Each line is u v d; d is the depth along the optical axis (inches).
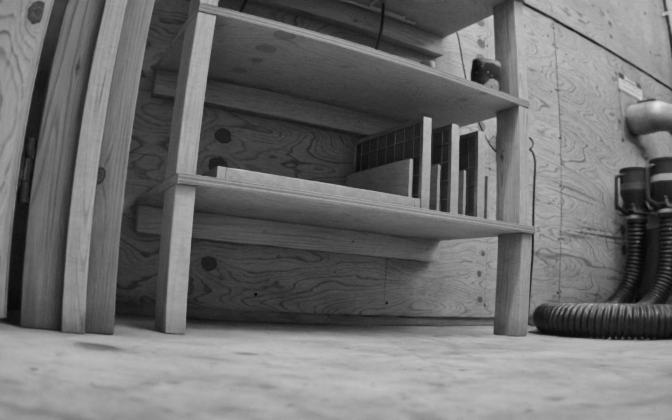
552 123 83.87
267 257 59.05
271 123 60.32
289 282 60.08
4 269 28.68
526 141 57.25
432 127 68.29
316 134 62.94
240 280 57.39
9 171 28.13
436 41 70.93
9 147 28.21
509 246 56.63
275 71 53.01
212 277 55.94
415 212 48.06
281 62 50.69
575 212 85.09
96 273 32.83
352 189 45.52
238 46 47.30
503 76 59.51
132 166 52.62
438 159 55.70
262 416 15.96
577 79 88.66
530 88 81.90
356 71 51.99
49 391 15.36
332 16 63.30
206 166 56.42
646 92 101.52
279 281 59.52
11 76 28.45
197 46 40.38
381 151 58.56
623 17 100.24
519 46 58.20
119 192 33.91
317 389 21.24
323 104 61.86
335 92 58.18
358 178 60.23
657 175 75.94
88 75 33.20
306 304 60.87
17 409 12.61
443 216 49.57
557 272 81.85
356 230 62.32
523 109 57.47
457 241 71.99
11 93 28.41
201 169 56.14
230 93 56.55
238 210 51.33
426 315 68.74
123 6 33.81
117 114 34.09
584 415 16.81
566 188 84.30
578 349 40.51
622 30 99.24
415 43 69.12
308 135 62.43
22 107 28.98
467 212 56.10
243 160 58.46
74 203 31.78
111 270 33.32
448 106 60.00
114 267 33.43
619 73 96.24
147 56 53.87
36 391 15.03
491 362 32.19
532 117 81.48
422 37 69.79
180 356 27.16
